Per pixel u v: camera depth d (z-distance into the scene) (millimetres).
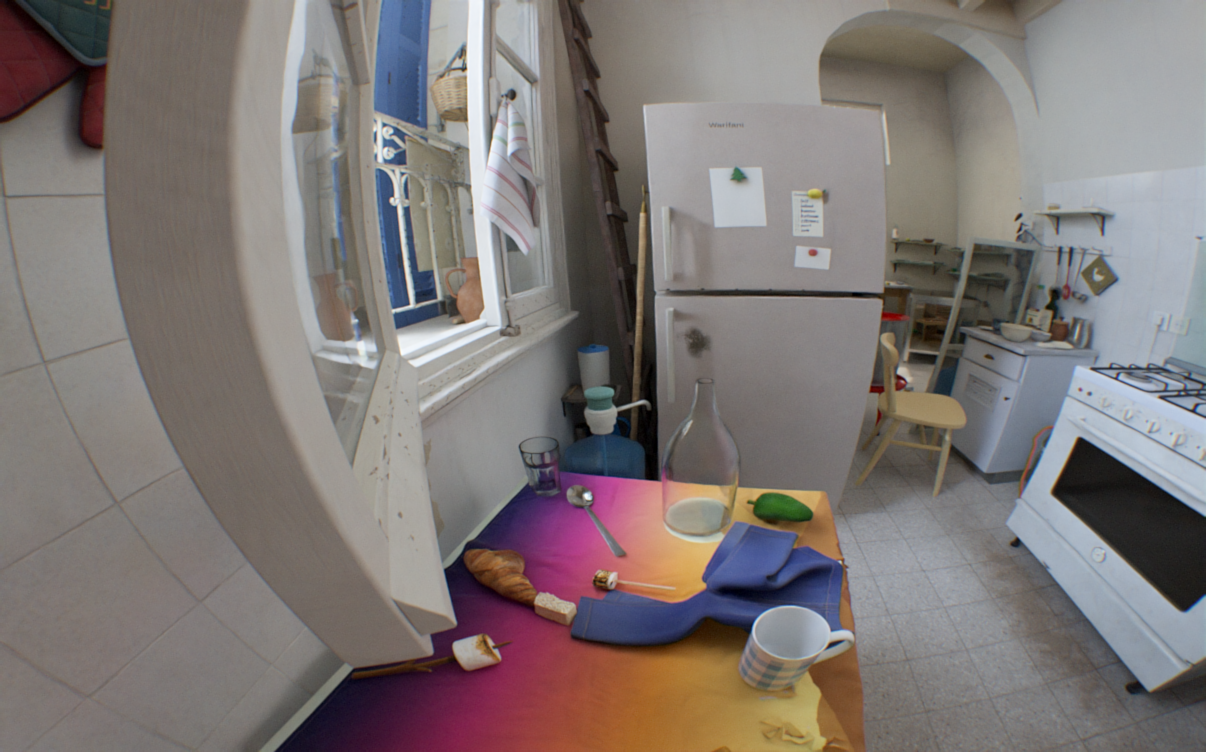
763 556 537
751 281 1186
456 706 306
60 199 140
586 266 1968
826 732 247
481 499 918
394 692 313
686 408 1376
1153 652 363
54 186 132
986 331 1664
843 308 1169
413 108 1207
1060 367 1293
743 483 1460
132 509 210
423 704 303
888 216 4540
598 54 1557
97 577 158
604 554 580
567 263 1530
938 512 1451
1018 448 1469
